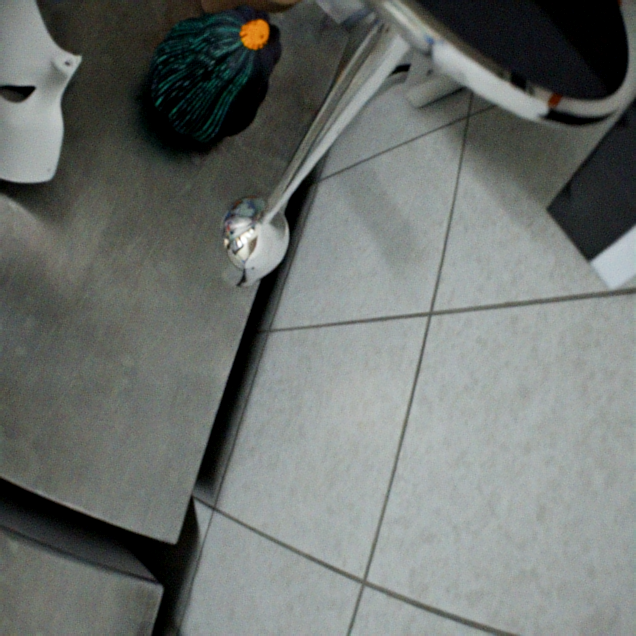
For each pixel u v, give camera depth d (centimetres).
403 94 59.0
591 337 28.8
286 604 39.4
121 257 43.6
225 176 51.0
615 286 6.2
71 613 37.2
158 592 43.0
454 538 30.6
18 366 36.9
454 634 27.3
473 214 41.5
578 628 21.6
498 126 43.2
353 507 38.6
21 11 35.4
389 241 49.2
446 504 32.3
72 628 37.0
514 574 26.3
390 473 37.2
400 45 8.5
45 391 38.3
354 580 35.3
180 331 46.9
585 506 24.8
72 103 40.7
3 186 36.5
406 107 57.1
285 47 57.1
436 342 39.1
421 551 32.1
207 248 49.3
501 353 33.9
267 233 18.2
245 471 52.2
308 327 54.1
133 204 44.5
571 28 5.8
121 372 42.9
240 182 52.1
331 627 34.8
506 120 42.7
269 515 46.1
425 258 44.1
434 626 28.6
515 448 30.0
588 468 25.6
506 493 29.2
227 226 18.5
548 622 23.2
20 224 37.6
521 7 5.4
